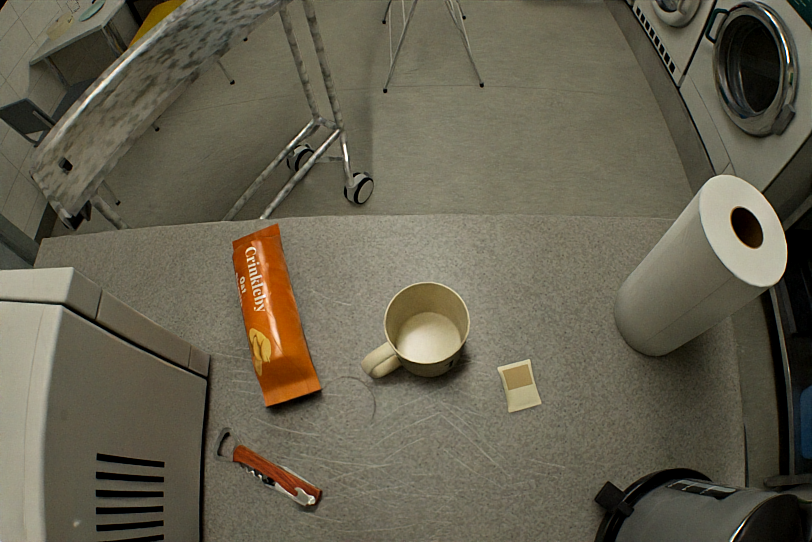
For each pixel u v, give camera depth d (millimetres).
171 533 346
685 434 425
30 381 221
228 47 736
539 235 540
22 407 212
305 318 517
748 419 1196
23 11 1143
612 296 502
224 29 780
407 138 1756
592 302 501
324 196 1668
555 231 541
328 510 427
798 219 1021
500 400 465
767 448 1135
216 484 440
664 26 1534
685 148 1593
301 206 1658
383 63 1967
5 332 238
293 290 532
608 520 381
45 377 222
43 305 245
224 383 490
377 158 1724
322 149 1417
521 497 420
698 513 266
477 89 1855
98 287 290
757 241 290
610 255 523
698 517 261
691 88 1441
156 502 334
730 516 225
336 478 441
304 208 1653
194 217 1683
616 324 488
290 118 1858
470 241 543
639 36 1833
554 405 457
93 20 1321
